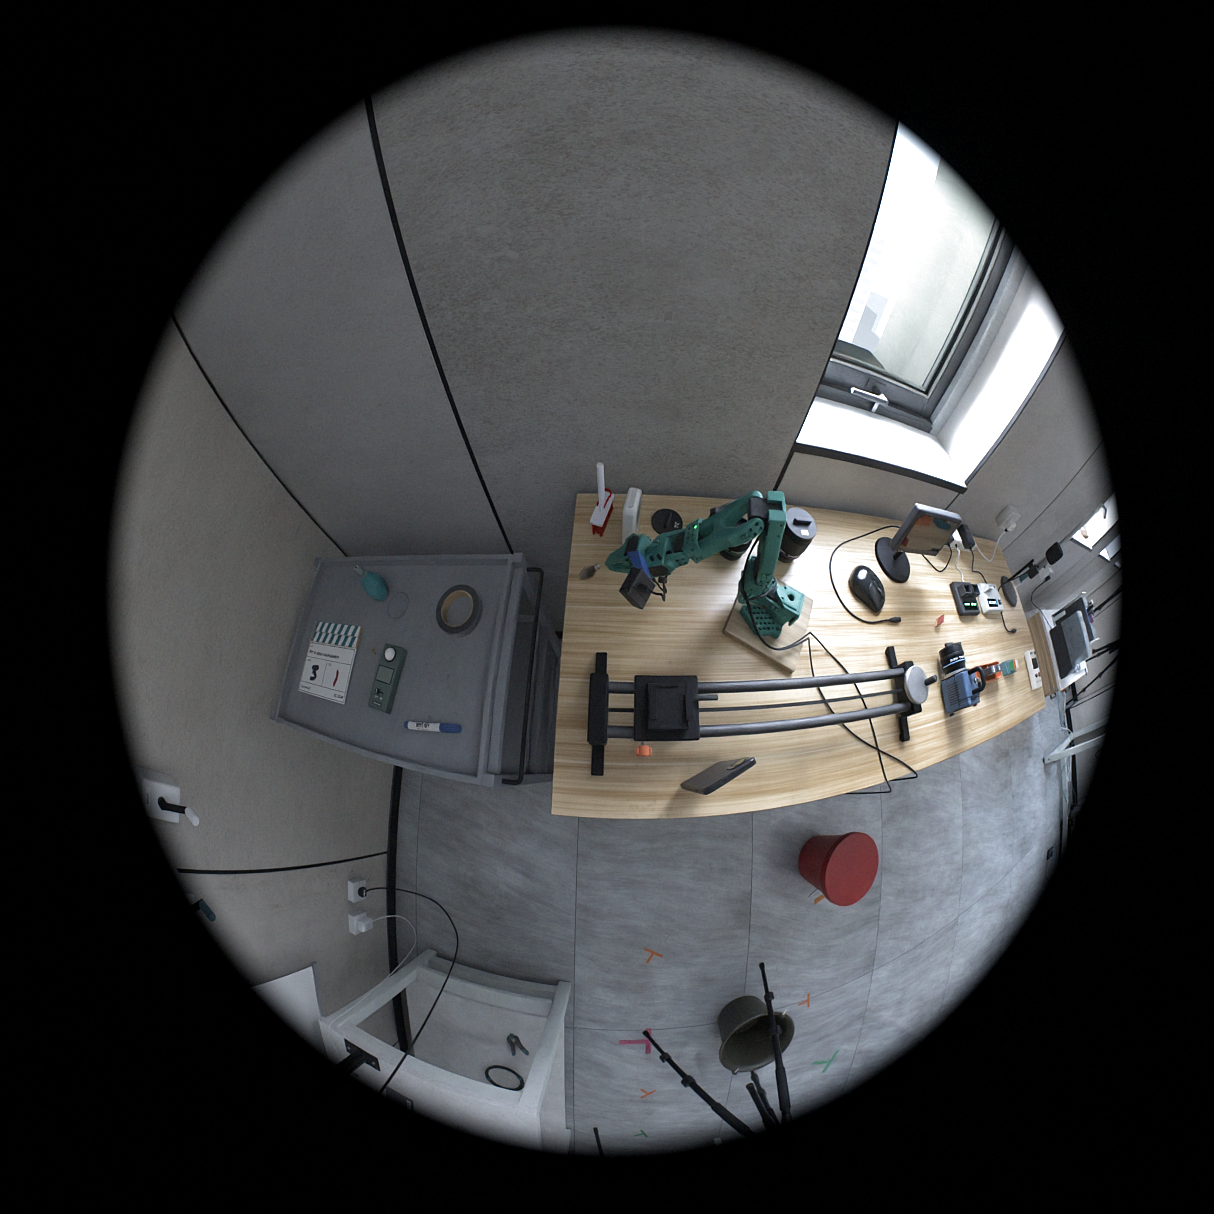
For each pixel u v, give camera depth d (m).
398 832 1.134
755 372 0.485
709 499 0.737
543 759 1.138
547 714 1.210
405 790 1.224
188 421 0.286
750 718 0.531
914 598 0.621
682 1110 0.465
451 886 1.050
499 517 0.844
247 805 0.444
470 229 0.293
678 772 0.498
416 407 0.546
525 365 0.497
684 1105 0.485
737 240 0.307
